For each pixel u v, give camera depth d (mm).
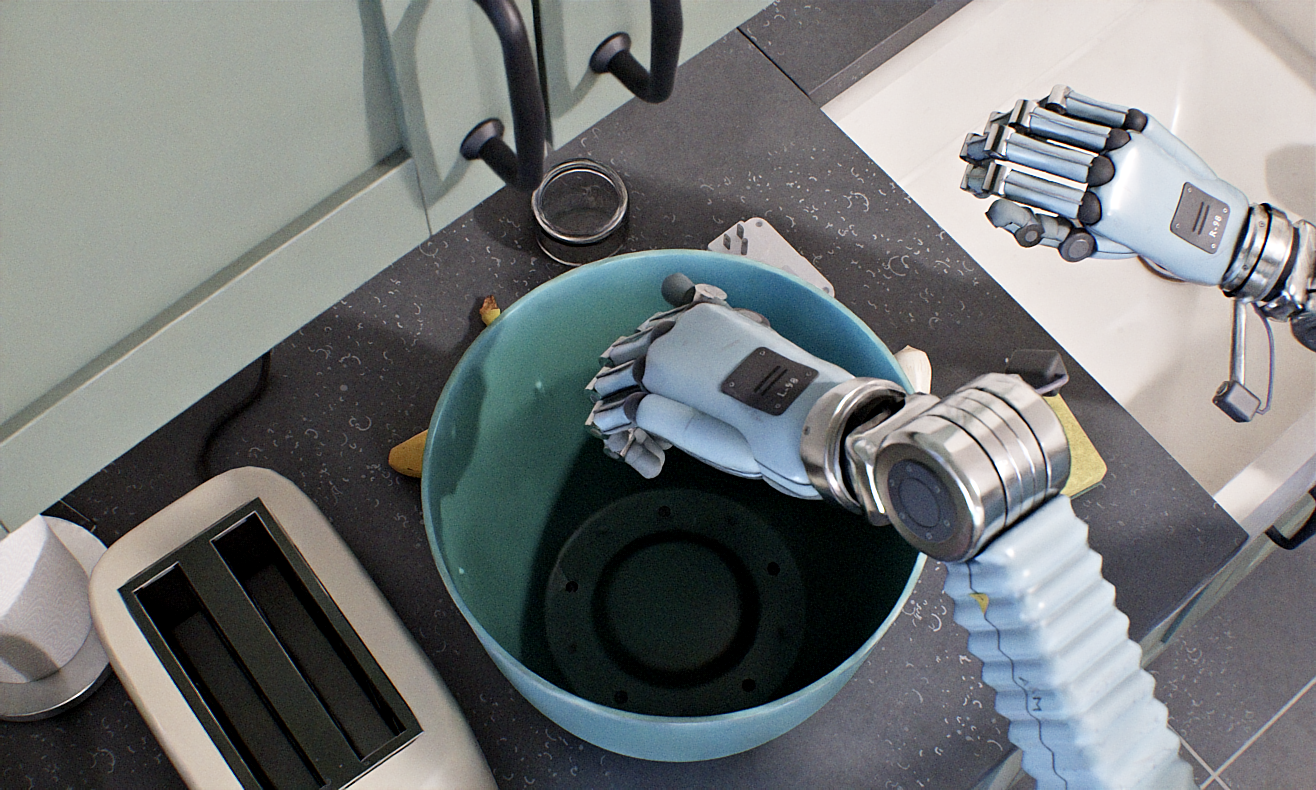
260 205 731
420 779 1080
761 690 1292
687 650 1294
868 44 1526
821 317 1175
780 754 1279
